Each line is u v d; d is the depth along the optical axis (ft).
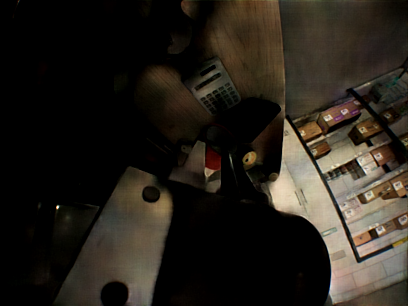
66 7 0.286
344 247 3.355
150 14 0.443
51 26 0.316
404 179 3.257
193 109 0.938
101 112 0.775
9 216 0.575
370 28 2.813
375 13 2.419
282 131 1.406
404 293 2.323
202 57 0.651
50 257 0.745
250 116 1.021
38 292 0.570
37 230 0.751
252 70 0.760
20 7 0.267
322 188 4.411
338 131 4.911
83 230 1.083
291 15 2.633
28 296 0.514
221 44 0.608
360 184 4.853
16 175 0.749
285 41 3.231
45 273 0.664
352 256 3.128
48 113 0.608
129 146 0.655
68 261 0.843
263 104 0.955
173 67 0.666
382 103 5.323
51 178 0.961
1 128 0.596
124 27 0.457
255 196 0.253
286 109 5.790
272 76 0.814
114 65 0.577
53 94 0.551
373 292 3.060
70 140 0.882
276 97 0.978
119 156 0.632
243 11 0.487
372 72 4.441
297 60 3.784
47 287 0.629
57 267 0.752
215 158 0.951
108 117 0.750
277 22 0.536
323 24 2.807
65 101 0.637
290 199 4.797
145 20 0.457
